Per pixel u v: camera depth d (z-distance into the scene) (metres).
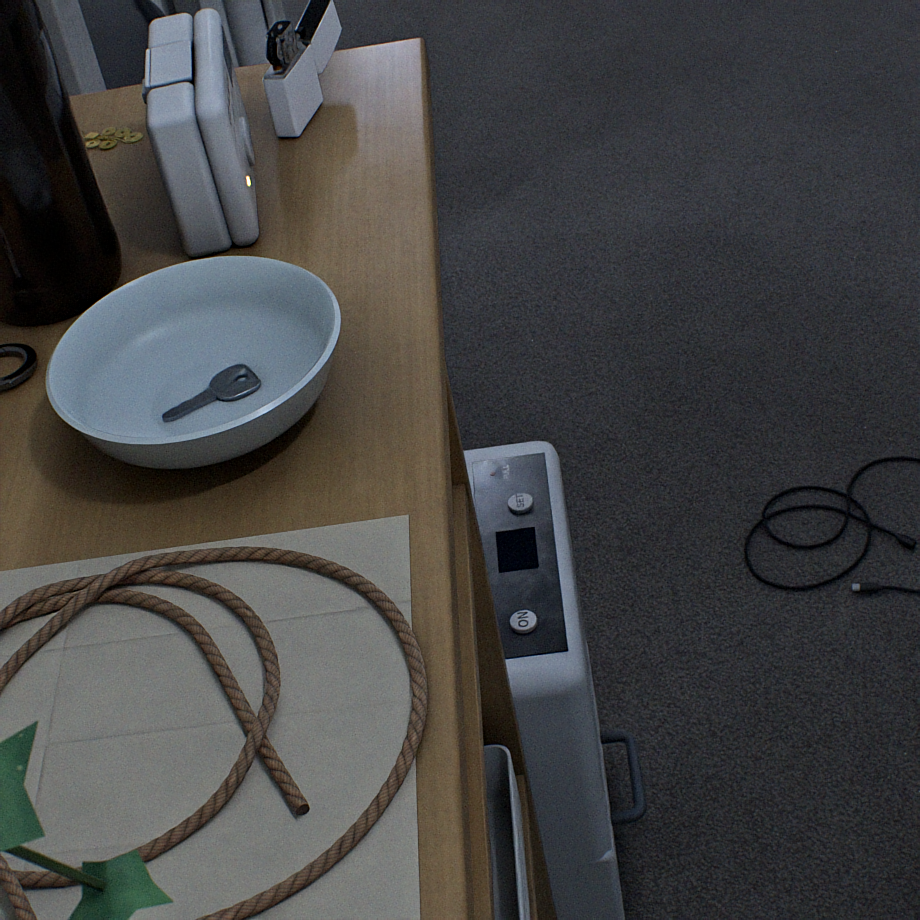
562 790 1.329
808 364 2.218
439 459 0.609
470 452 1.454
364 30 3.204
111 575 0.572
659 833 1.685
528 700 1.249
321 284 0.643
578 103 2.851
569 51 3.003
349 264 0.716
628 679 1.849
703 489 2.064
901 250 2.381
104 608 0.575
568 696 1.248
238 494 0.611
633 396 2.224
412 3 3.263
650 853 1.668
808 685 1.801
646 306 2.373
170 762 0.516
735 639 1.868
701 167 2.633
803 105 2.732
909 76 2.754
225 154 0.705
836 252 2.402
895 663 1.804
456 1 3.239
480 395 2.277
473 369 2.324
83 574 0.590
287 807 0.496
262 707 0.516
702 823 1.686
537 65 2.981
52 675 0.554
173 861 0.487
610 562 1.993
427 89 0.834
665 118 2.767
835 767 1.712
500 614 1.296
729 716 1.786
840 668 1.812
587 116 2.812
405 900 0.464
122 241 0.762
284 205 0.763
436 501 0.591
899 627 1.842
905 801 1.665
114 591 0.573
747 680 1.820
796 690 1.798
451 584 0.562
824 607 1.883
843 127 2.661
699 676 1.835
